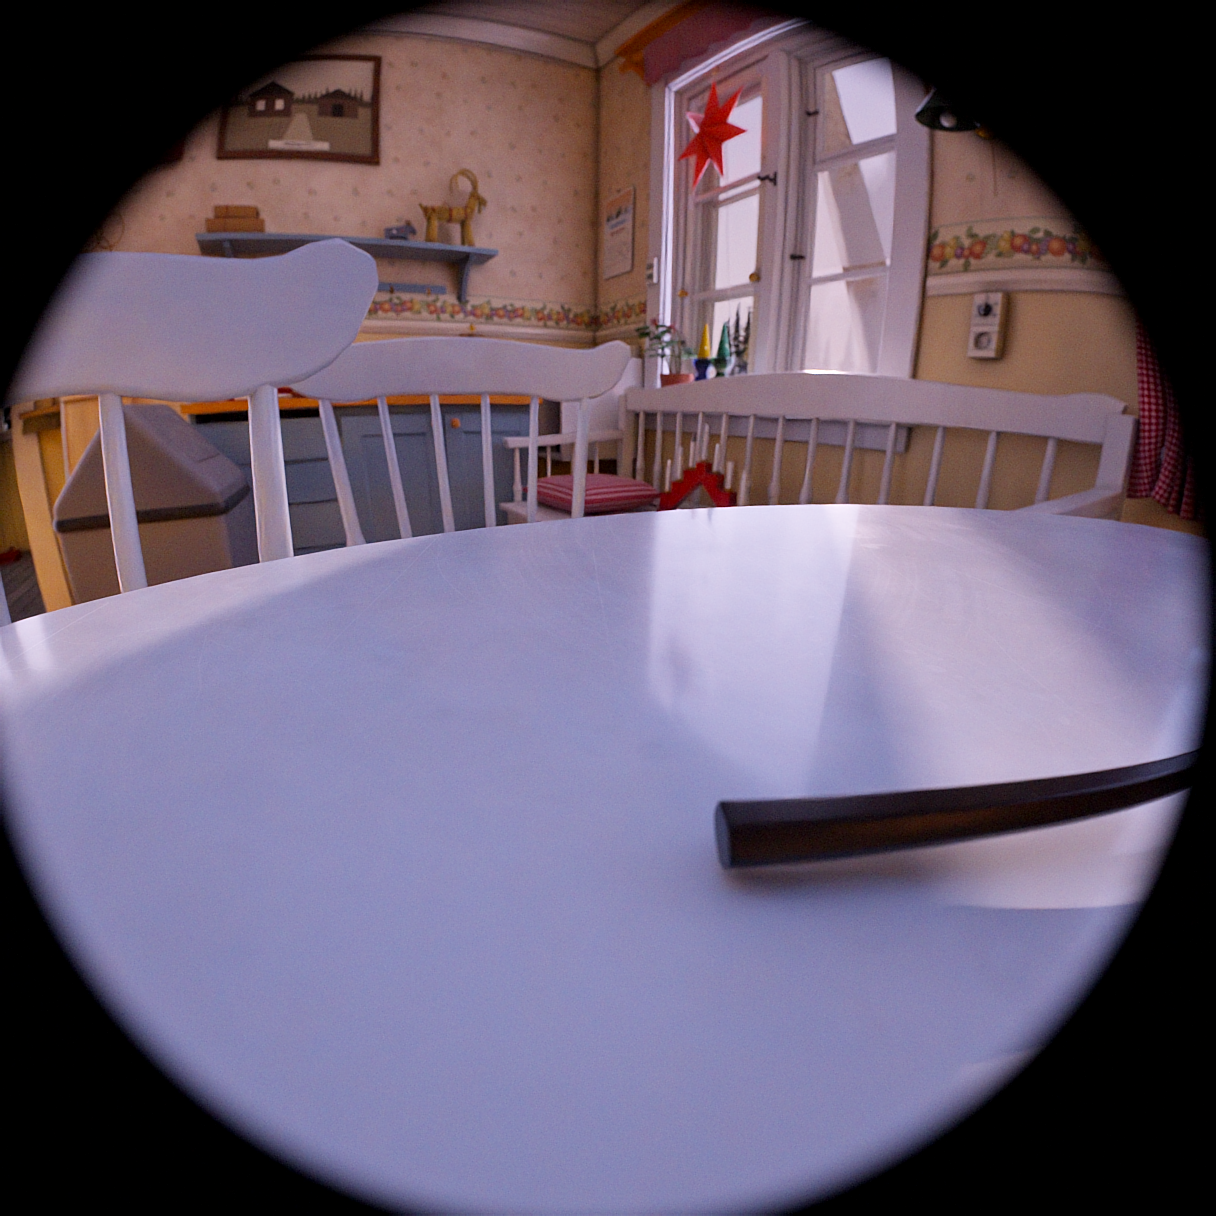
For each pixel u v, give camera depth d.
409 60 1.805
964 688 0.123
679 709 0.115
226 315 0.308
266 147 1.694
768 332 1.747
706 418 1.991
